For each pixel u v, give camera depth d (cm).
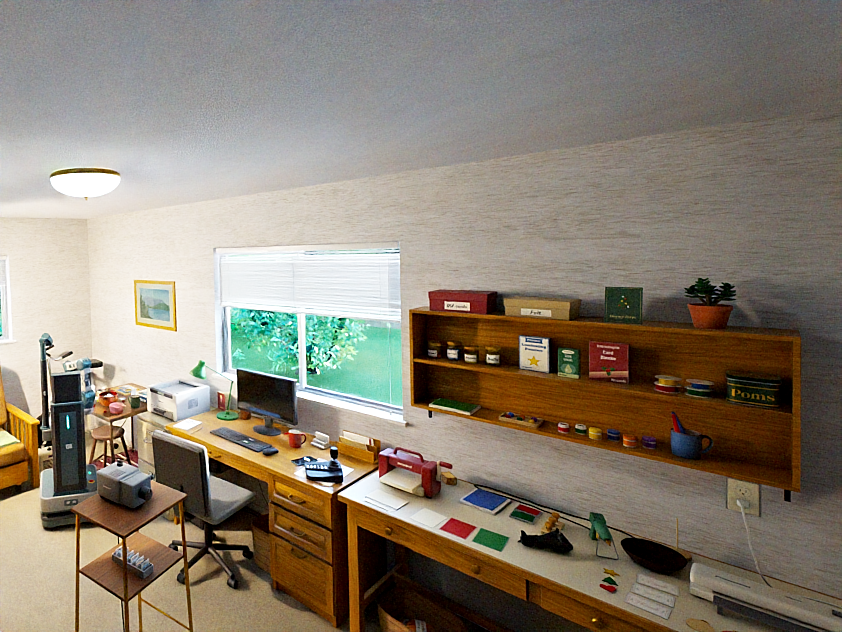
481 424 249.1
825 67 120.7
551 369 218.9
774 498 176.1
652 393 185.7
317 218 318.7
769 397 165.7
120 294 505.8
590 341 205.9
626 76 122.3
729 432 181.9
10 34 87.5
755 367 176.4
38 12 79.9
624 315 194.5
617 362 199.8
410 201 271.8
